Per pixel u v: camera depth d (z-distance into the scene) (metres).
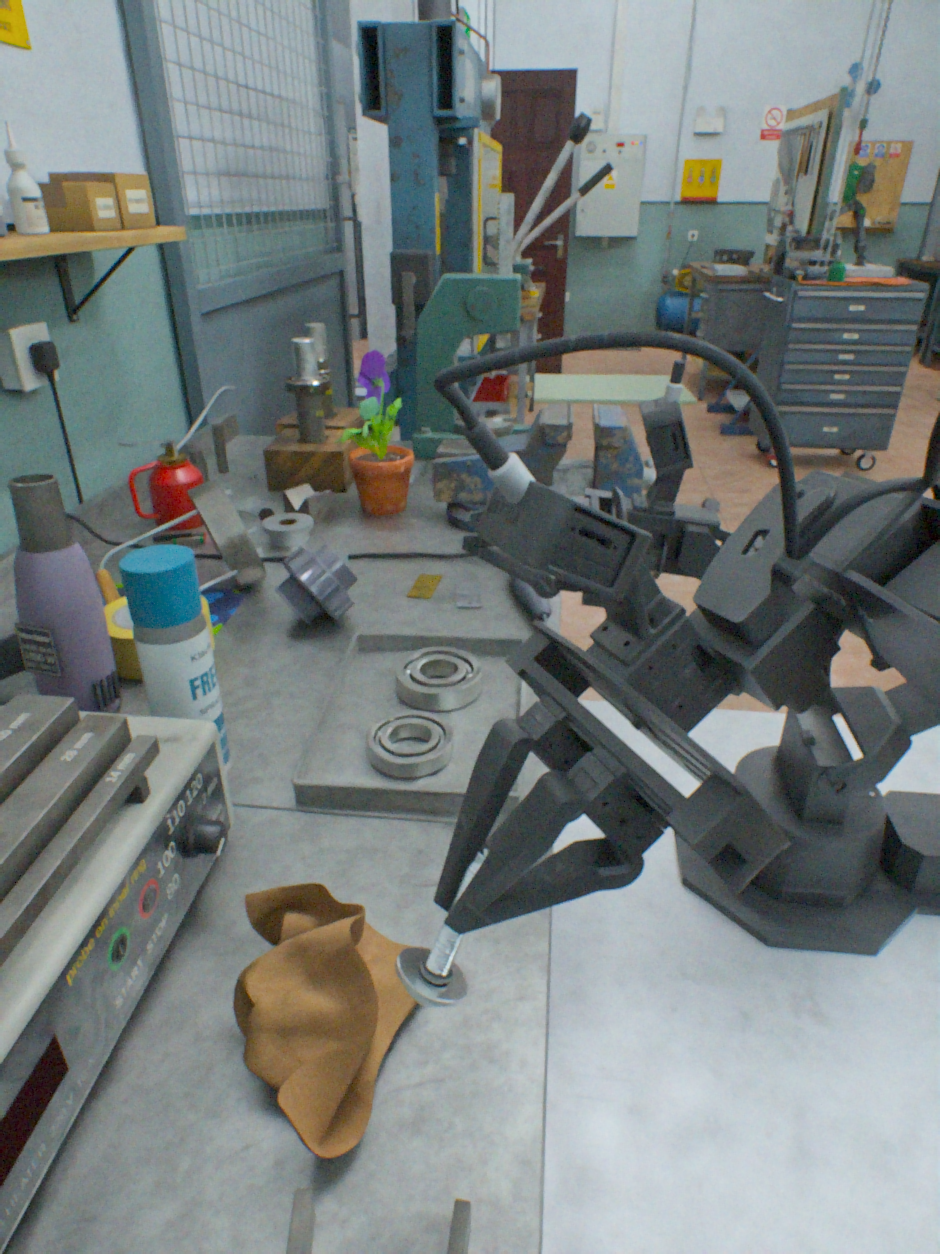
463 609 0.992
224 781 0.608
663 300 7.838
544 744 0.323
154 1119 0.444
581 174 7.526
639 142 7.369
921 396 5.963
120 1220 0.400
